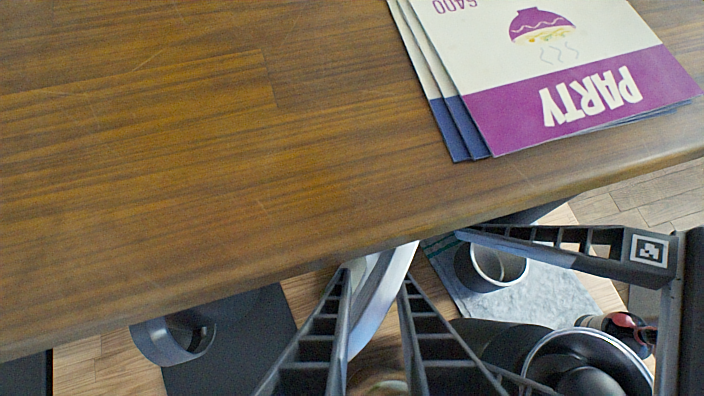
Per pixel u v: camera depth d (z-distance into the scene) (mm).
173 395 465
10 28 147
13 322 106
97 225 119
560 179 136
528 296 542
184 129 134
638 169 146
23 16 150
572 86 148
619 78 152
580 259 186
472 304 532
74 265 113
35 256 114
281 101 142
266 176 129
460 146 138
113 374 473
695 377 143
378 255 252
